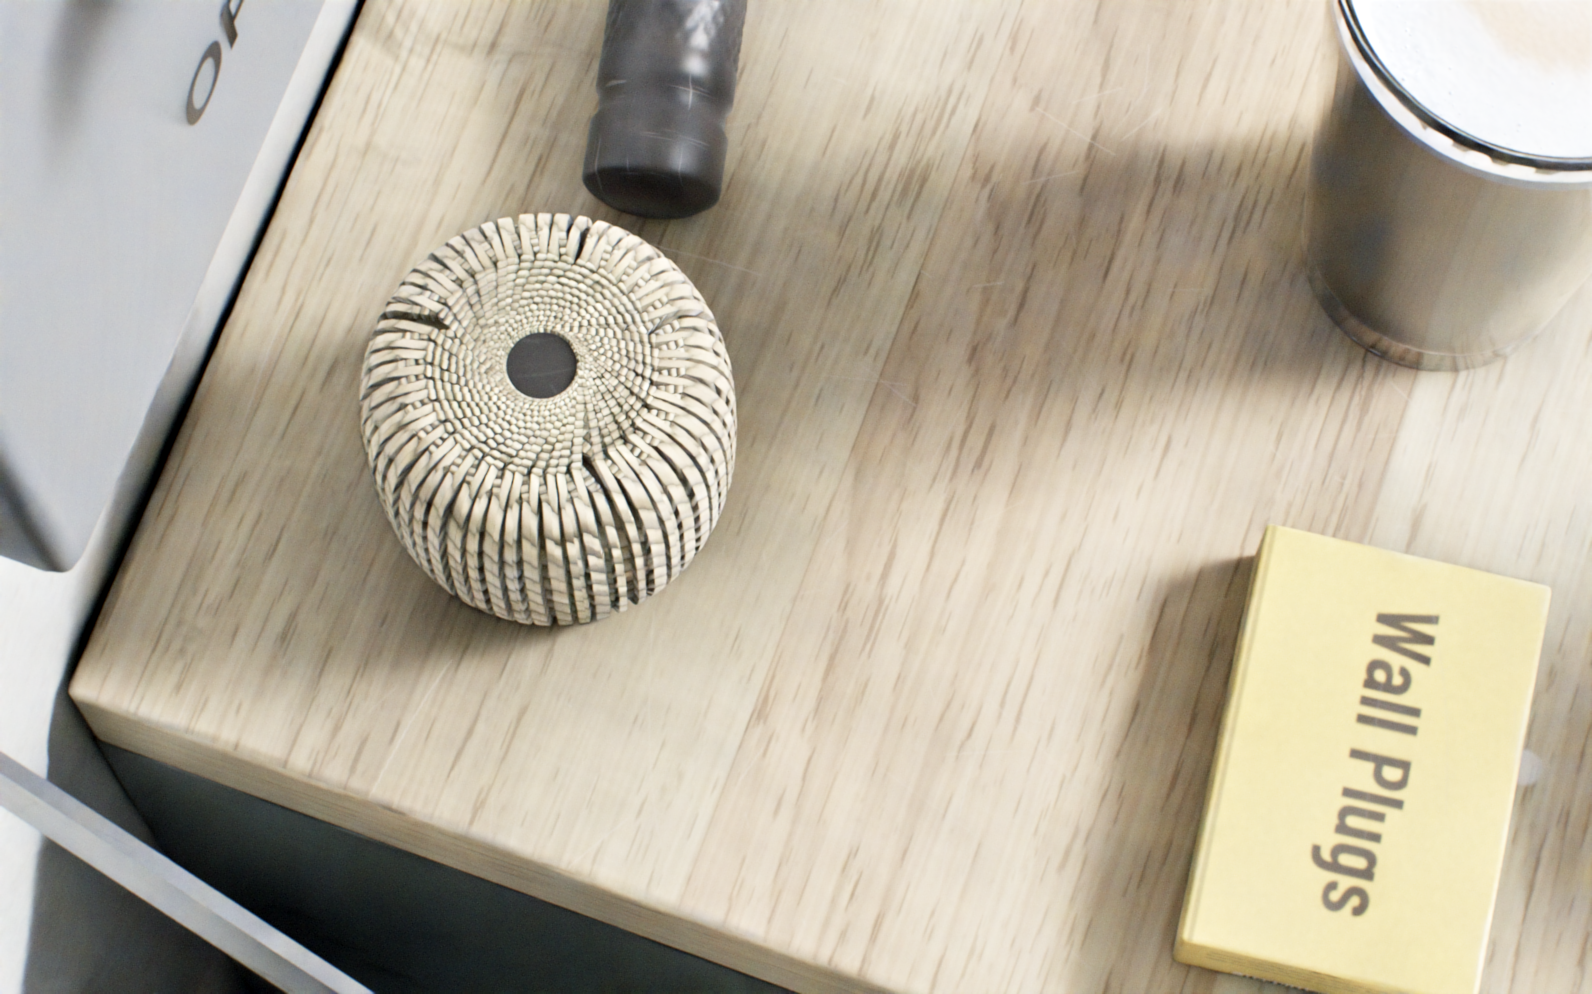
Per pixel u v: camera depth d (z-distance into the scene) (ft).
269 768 2.845
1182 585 2.887
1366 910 2.745
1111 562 2.891
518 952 3.175
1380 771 2.774
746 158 2.978
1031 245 2.962
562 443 2.665
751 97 2.993
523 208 2.964
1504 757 2.779
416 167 2.972
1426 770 2.775
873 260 2.956
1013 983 2.800
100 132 1.682
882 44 3.007
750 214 2.965
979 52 3.006
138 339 1.844
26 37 1.550
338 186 2.967
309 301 2.940
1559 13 2.530
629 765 2.841
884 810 2.835
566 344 2.688
